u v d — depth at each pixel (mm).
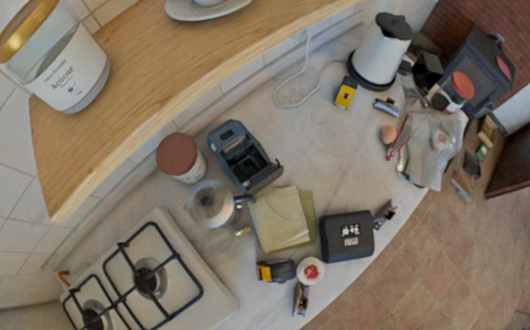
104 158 173
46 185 168
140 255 470
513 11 756
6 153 218
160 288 443
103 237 556
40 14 89
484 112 1470
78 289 425
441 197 1413
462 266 1232
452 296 1168
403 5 959
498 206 1338
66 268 522
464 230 1317
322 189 579
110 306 402
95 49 163
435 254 1290
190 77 193
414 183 561
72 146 179
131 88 194
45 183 168
